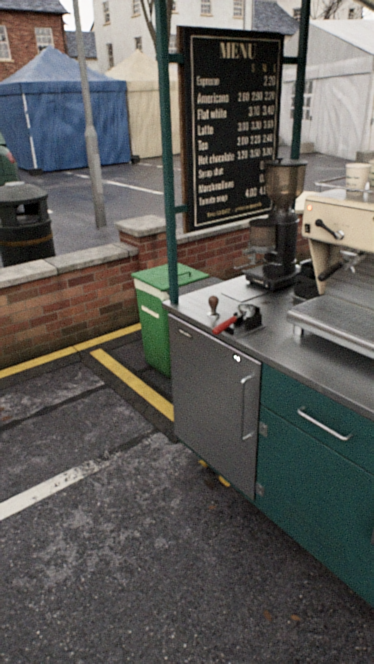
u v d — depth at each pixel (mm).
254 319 1745
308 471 1591
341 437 1368
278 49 1907
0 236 4094
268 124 2015
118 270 3643
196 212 1942
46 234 4196
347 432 1391
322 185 1493
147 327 3164
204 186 1920
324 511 1587
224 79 1798
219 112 1837
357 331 1514
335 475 1489
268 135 2038
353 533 1504
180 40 1661
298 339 1682
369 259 1606
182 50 1679
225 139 1902
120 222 3780
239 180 2026
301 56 1970
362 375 1454
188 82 1708
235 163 1979
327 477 1523
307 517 1672
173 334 2038
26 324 3327
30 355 3432
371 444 1330
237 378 1753
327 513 1578
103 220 7059
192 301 2031
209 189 1942
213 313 1873
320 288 1783
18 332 3310
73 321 3555
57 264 3356
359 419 1338
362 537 1476
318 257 1704
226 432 1932
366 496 1408
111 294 3681
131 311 3862
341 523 1536
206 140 1846
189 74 1698
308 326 1628
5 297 3163
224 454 1999
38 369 3283
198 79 1728
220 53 1747
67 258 3477
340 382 1423
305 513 1675
